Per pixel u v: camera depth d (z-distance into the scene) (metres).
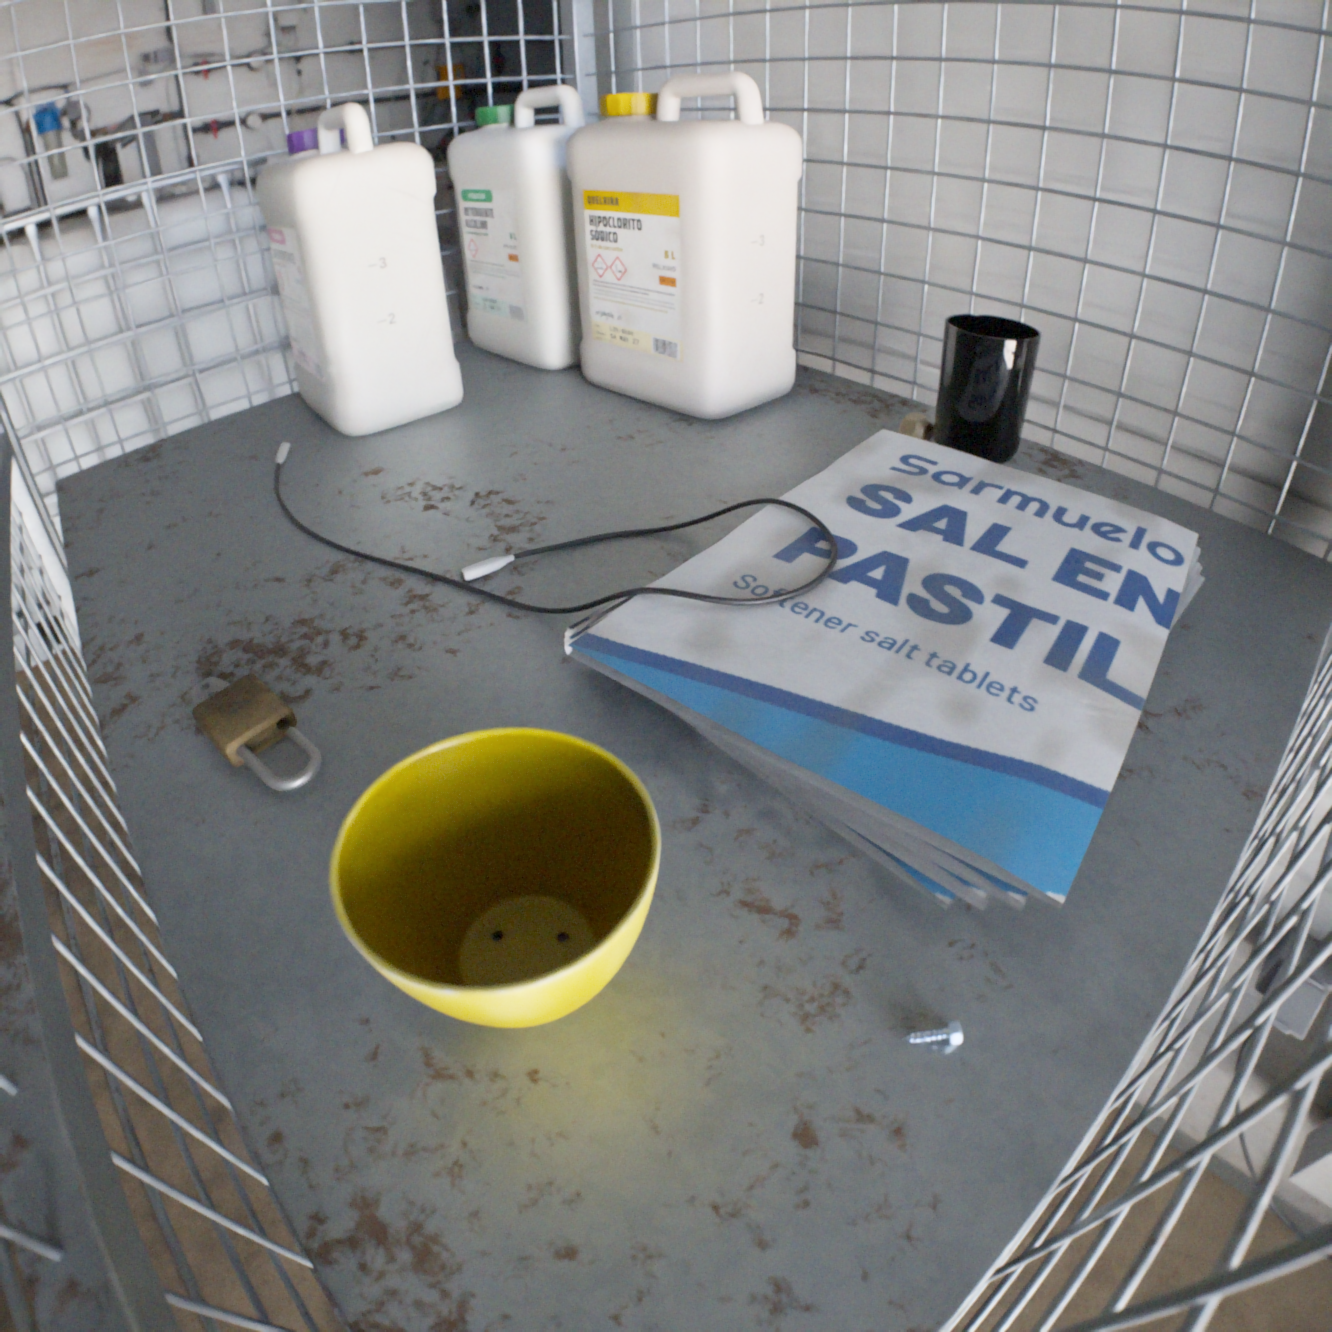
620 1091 0.226
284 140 3.646
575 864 0.278
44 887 1.251
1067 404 0.652
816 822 0.316
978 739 0.310
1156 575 0.410
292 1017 0.242
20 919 0.189
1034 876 0.255
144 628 0.438
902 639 0.364
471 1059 0.234
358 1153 0.204
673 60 0.793
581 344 0.733
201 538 0.531
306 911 0.280
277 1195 0.190
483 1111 0.219
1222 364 0.495
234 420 0.739
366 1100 0.219
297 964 0.260
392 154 0.561
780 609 0.387
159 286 1.729
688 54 0.772
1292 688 0.367
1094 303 0.588
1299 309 0.461
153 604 0.460
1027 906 0.276
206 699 0.359
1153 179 0.502
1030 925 0.269
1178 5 0.419
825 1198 0.195
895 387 0.784
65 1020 0.180
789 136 0.571
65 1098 0.149
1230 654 0.394
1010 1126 0.208
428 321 0.654
